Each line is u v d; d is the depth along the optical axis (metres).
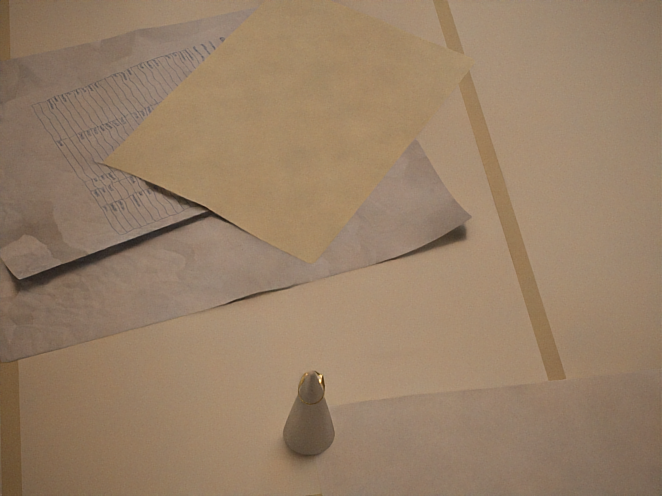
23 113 1.271
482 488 1.040
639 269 1.187
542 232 1.209
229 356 1.108
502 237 1.203
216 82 1.308
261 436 1.061
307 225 1.199
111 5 1.376
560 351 1.127
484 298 1.158
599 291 1.169
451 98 1.312
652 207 1.234
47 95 1.288
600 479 1.050
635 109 1.315
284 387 1.091
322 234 1.194
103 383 1.086
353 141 1.268
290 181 1.228
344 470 1.044
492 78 1.333
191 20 1.367
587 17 1.398
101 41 1.340
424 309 1.148
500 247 1.195
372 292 1.157
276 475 1.040
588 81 1.337
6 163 1.230
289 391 1.089
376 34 1.364
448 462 1.053
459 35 1.371
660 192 1.246
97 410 1.069
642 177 1.257
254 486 1.033
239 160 1.236
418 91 1.315
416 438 1.066
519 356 1.121
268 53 1.339
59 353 1.102
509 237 1.203
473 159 1.262
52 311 1.128
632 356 1.127
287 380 1.096
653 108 1.317
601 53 1.364
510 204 1.228
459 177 1.246
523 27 1.384
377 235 1.197
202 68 1.320
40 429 1.056
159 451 1.048
